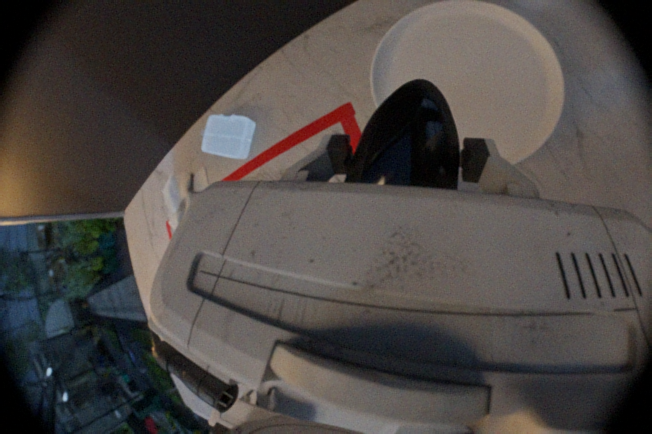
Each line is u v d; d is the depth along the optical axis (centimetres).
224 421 31.4
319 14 35.0
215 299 6.4
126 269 289.5
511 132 24.7
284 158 42.6
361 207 6.8
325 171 11.2
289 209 7.5
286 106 41.8
